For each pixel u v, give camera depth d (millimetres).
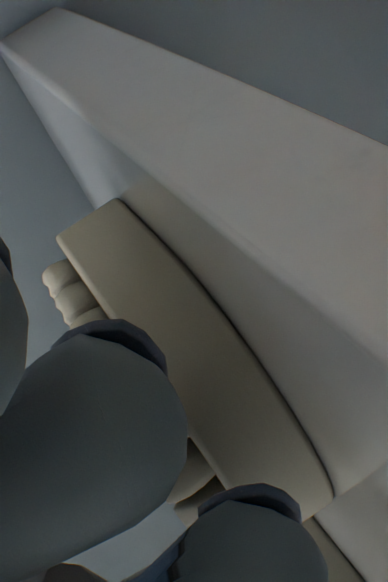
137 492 98
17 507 96
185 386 140
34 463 95
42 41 213
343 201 95
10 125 251
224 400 139
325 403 110
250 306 117
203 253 126
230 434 139
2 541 97
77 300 163
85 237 173
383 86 294
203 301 145
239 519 112
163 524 331
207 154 119
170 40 260
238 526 111
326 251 89
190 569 110
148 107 143
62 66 187
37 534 98
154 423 99
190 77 146
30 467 95
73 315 162
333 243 90
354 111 293
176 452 102
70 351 101
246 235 99
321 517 209
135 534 328
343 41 282
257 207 102
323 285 85
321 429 126
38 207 264
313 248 91
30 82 208
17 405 98
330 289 84
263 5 266
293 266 90
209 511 118
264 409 140
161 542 334
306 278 87
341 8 277
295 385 123
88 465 95
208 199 109
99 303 155
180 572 111
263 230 98
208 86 139
